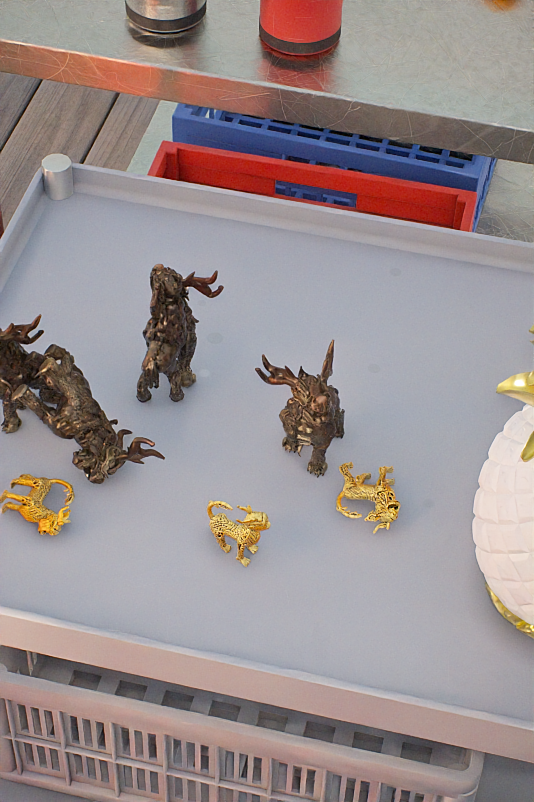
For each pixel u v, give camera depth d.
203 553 1.075
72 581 1.057
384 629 1.037
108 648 1.011
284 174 2.062
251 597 1.051
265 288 1.254
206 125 2.110
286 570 1.067
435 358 1.206
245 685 1.004
